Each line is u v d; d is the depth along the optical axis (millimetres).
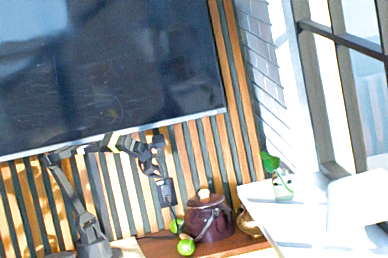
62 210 4182
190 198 4238
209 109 4099
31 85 3996
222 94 4095
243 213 3937
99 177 4159
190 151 4230
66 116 4035
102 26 3987
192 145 4197
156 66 4041
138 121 4074
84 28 3980
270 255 3888
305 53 3642
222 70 4154
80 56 3998
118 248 4059
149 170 3783
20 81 3989
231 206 4295
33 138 4036
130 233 4264
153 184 4237
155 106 4071
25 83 3992
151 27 4011
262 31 3838
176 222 4115
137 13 3994
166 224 4246
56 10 3955
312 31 3433
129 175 4189
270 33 3685
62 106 4026
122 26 3996
